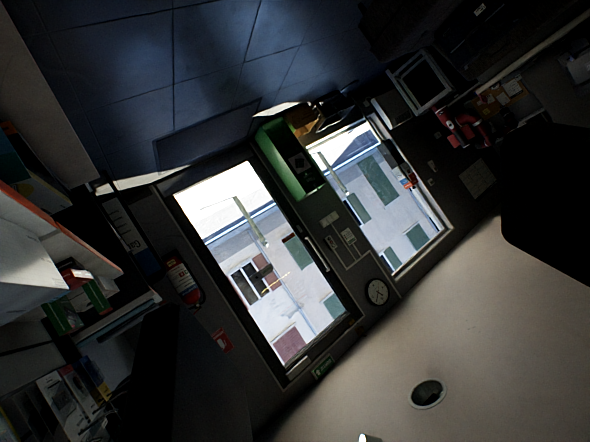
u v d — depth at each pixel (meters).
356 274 3.038
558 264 0.067
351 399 2.089
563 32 1.826
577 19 1.757
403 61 3.683
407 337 2.385
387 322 2.826
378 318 2.986
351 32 2.249
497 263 2.607
